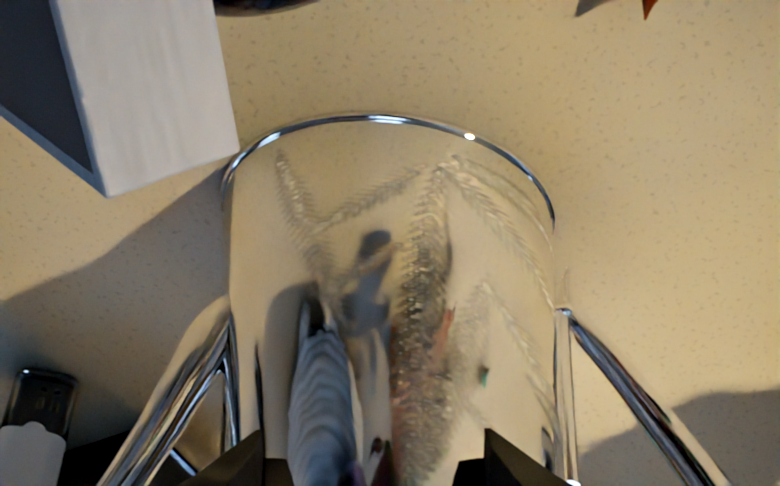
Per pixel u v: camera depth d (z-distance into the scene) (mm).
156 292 451
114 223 426
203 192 414
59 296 454
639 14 358
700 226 419
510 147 396
